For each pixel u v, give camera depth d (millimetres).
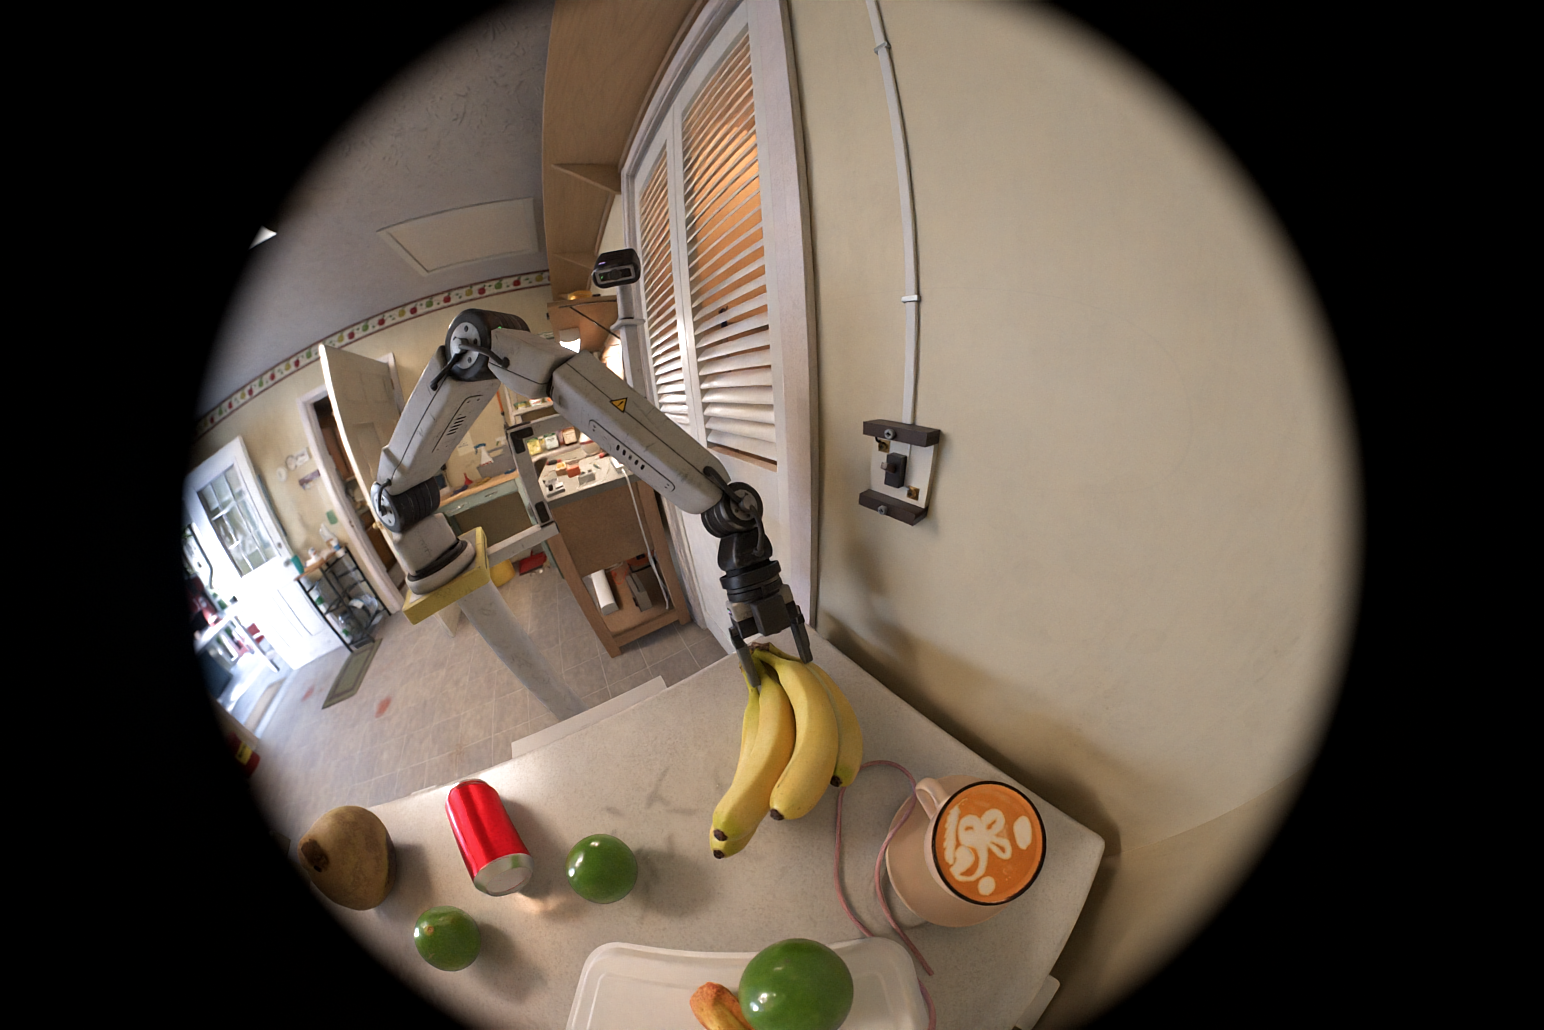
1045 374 145
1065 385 136
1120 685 134
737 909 128
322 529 756
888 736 276
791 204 221
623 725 296
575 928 85
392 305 769
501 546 428
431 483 276
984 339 170
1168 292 53
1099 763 144
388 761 472
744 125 221
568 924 86
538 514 475
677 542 1238
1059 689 187
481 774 192
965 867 106
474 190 444
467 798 131
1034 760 213
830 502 389
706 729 300
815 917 120
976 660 267
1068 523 163
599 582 1572
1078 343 117
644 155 446
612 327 467
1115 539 134
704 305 936
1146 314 72
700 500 286
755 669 299
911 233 165
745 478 592
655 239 581
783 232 253
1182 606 91
